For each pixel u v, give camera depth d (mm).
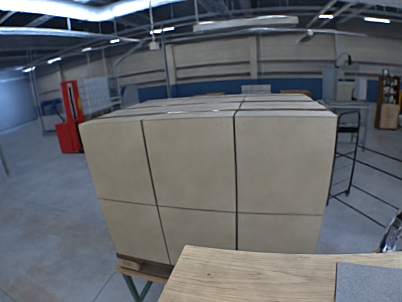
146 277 1330
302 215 911
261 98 1286
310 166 826
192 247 445
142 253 1285
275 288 327
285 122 795
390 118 5461
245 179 923
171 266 1248
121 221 1224
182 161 970
